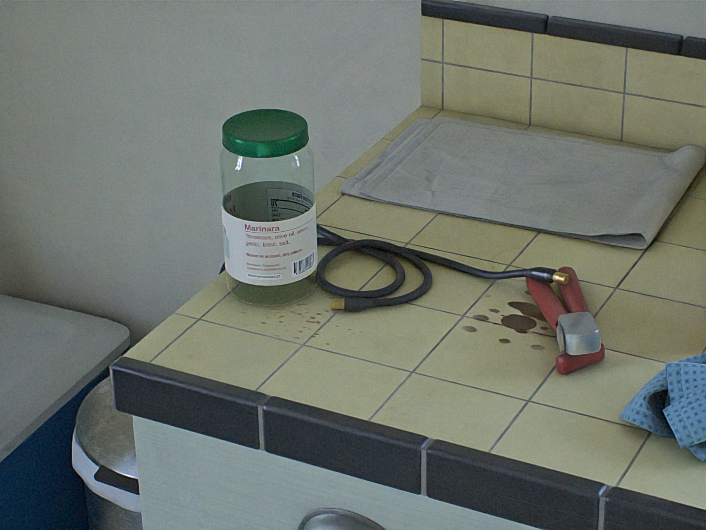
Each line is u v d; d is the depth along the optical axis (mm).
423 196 1832
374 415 1481
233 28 2150
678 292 1655
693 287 1663
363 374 1539
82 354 2301
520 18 1944
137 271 2397
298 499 1552
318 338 1594
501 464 1408
